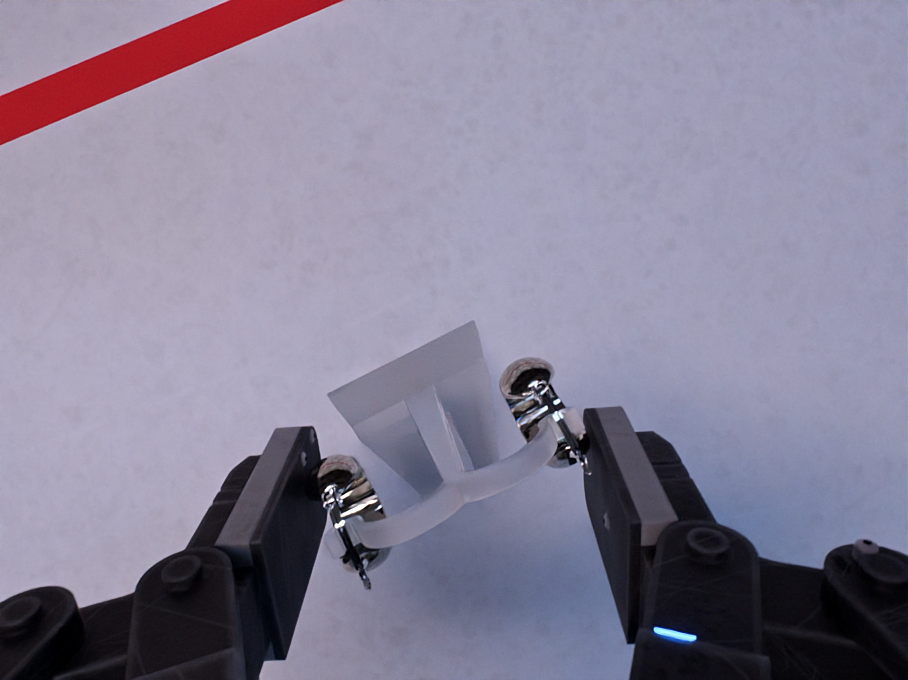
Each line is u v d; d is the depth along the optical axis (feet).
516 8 0.624
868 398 0.638
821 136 0.640
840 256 0.639
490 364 0.617
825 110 0.640
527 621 0.615
